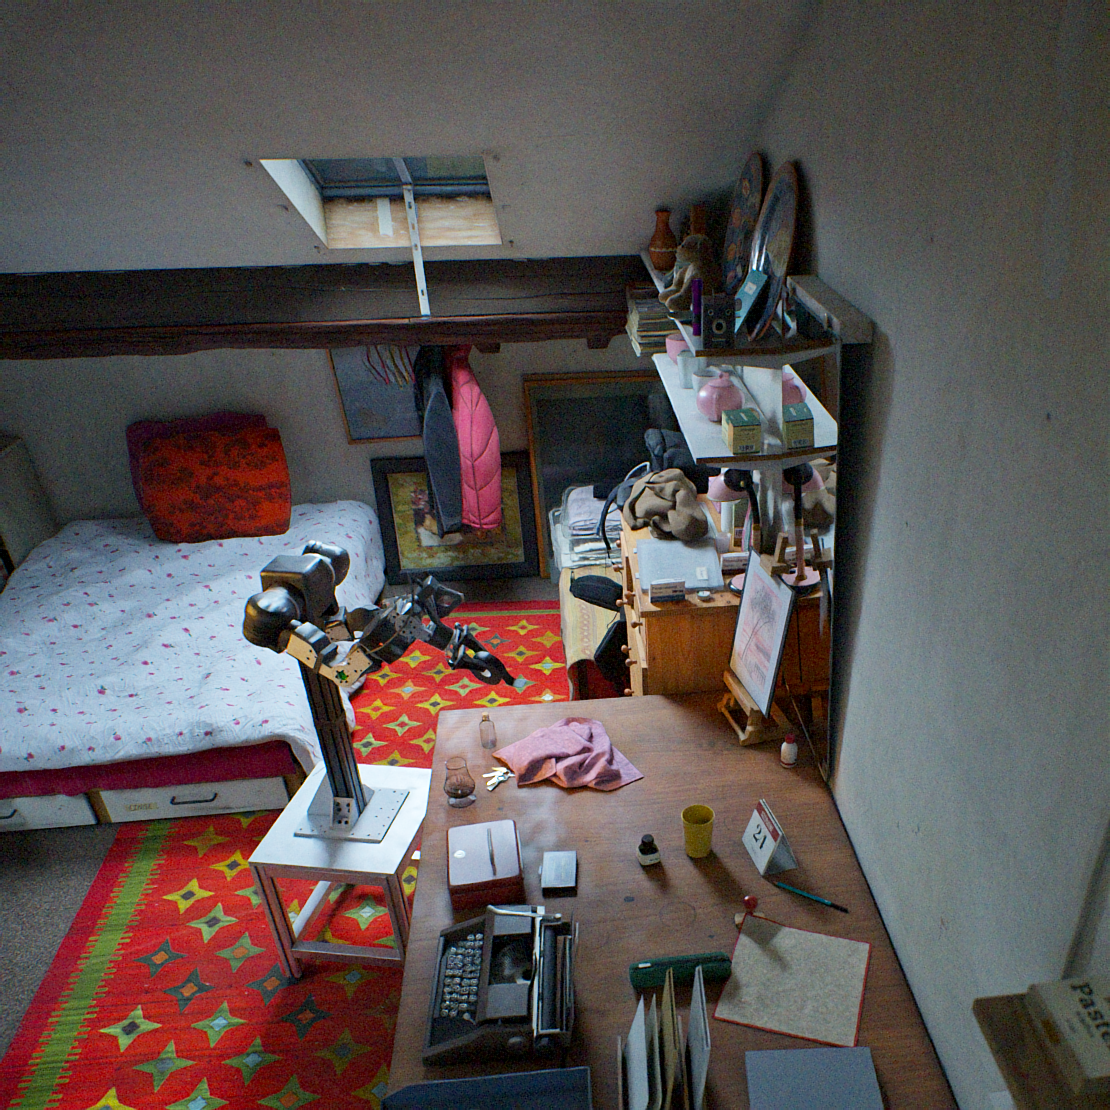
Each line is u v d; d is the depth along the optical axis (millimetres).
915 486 1692
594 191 3032
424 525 4940
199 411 4567
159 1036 2721
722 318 2377
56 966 2932
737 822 2325
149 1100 2555
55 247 3240
